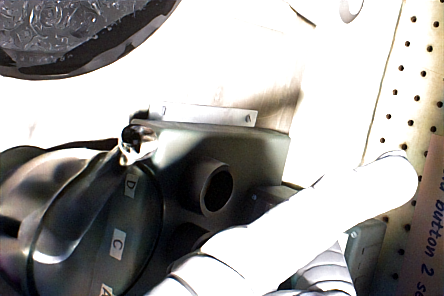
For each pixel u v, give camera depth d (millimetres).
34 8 490
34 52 499
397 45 751
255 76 730
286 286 238
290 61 778
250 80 724
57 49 515
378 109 756
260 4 672
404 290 730
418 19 743
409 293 728
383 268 742
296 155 814
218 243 186
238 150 667
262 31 722
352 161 783
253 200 691
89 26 534
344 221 203
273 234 192
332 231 202
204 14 642
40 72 504
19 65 491
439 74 729
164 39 606
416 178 224
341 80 795
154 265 604
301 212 199
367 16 786
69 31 520
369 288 688
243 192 691
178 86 635
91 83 551
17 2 478
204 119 672
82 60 535
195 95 658
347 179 209
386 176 216
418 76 739
